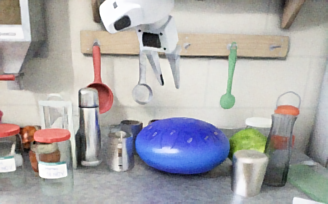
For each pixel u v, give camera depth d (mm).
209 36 1176
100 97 1216
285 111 1201
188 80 1257
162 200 862
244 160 857
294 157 1196
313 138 1353
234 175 898
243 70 1254
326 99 1262
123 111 1290
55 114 1281
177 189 926
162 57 1219
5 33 972
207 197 885
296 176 1007
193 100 1289
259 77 1268
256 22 1189
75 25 1161
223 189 934
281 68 1259
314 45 1231
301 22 1196
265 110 1322
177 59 667
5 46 997
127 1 543
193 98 1286
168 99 1282
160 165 944
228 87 1190
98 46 1118
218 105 1303
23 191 894
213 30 1192
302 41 1223
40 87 1238
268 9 1173
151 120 1219
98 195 881
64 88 1244
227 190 928
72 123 993
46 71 1217
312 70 1268
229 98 1200
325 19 1195
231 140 1059
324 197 878
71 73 1224
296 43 1225
